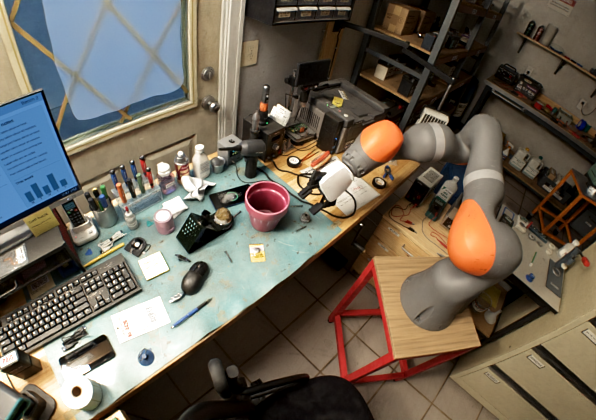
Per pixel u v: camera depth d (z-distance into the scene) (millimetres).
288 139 1281
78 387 527
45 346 601
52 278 729
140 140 1134
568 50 2187
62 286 701
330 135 1251
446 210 1528
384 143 864
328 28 1423
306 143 1361
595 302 740
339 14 1202
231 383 614
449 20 1294
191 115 1252
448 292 829
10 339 569
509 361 1079
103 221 857
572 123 2409
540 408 1041
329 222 1056
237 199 1050
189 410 467
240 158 1200
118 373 607
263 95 1064
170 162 1337
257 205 1011
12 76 629
